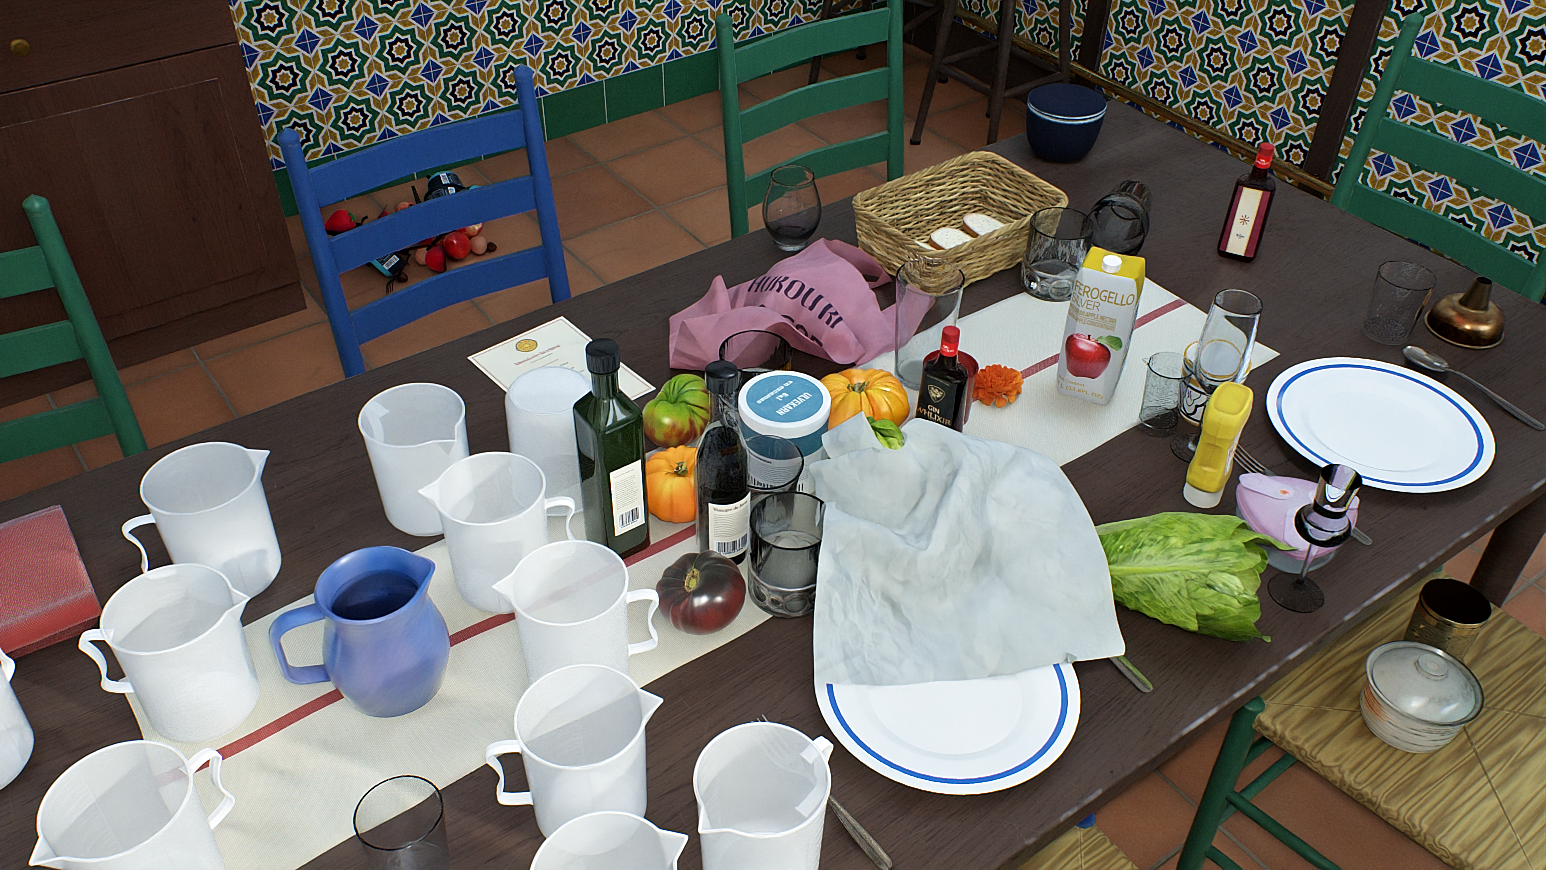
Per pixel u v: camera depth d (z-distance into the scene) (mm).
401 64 3387
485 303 3139
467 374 1691
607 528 1395
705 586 1316
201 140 2725
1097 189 2088
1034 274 1828
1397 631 1782
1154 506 1520
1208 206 2051
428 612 1241
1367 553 1467
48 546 1407
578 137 3794
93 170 2632
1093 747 1258
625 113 3883
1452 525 1505
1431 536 1490
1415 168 3075
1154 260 1929
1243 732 1698
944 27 3559
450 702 1286
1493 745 1641
